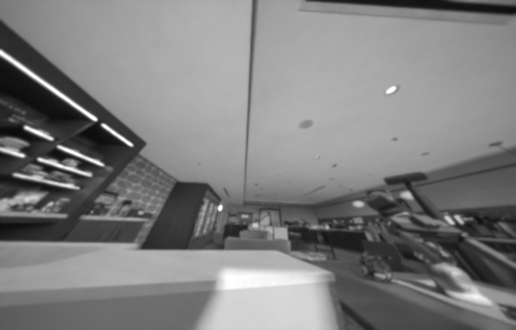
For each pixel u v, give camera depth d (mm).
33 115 1122
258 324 186
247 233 3034
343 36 1006
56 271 198
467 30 942
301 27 972
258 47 1096
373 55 1104
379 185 4127
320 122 1835
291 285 227
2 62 791
